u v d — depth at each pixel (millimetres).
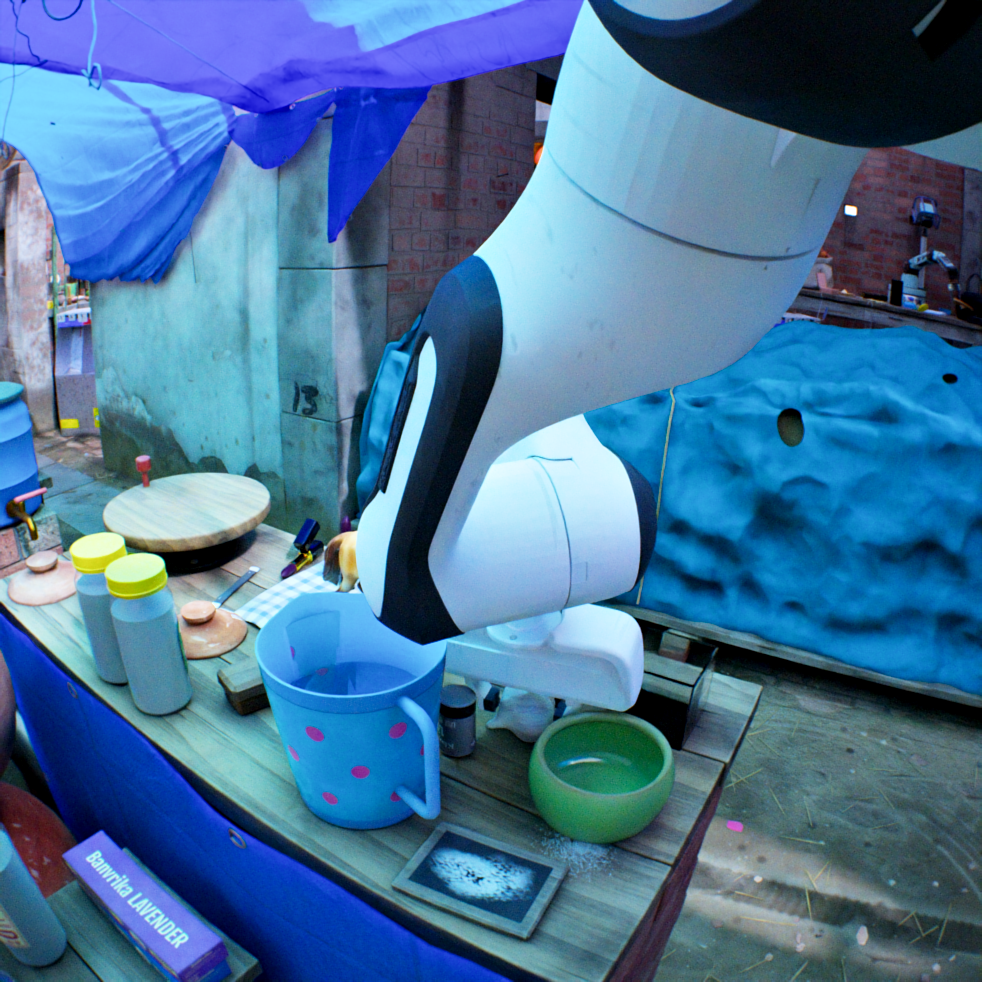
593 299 236
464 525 391
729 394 1902
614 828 497
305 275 2436
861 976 1027
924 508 1641
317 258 2386
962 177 5239
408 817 542
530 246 247
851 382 1738
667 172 191
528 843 520
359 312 2530
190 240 2755
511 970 412
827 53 71
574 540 405
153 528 858
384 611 399
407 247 2712
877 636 1821
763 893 1290
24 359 4069
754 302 228
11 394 1189
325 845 504
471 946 425
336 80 1885
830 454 1785
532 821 544
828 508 1789
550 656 578
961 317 4520
